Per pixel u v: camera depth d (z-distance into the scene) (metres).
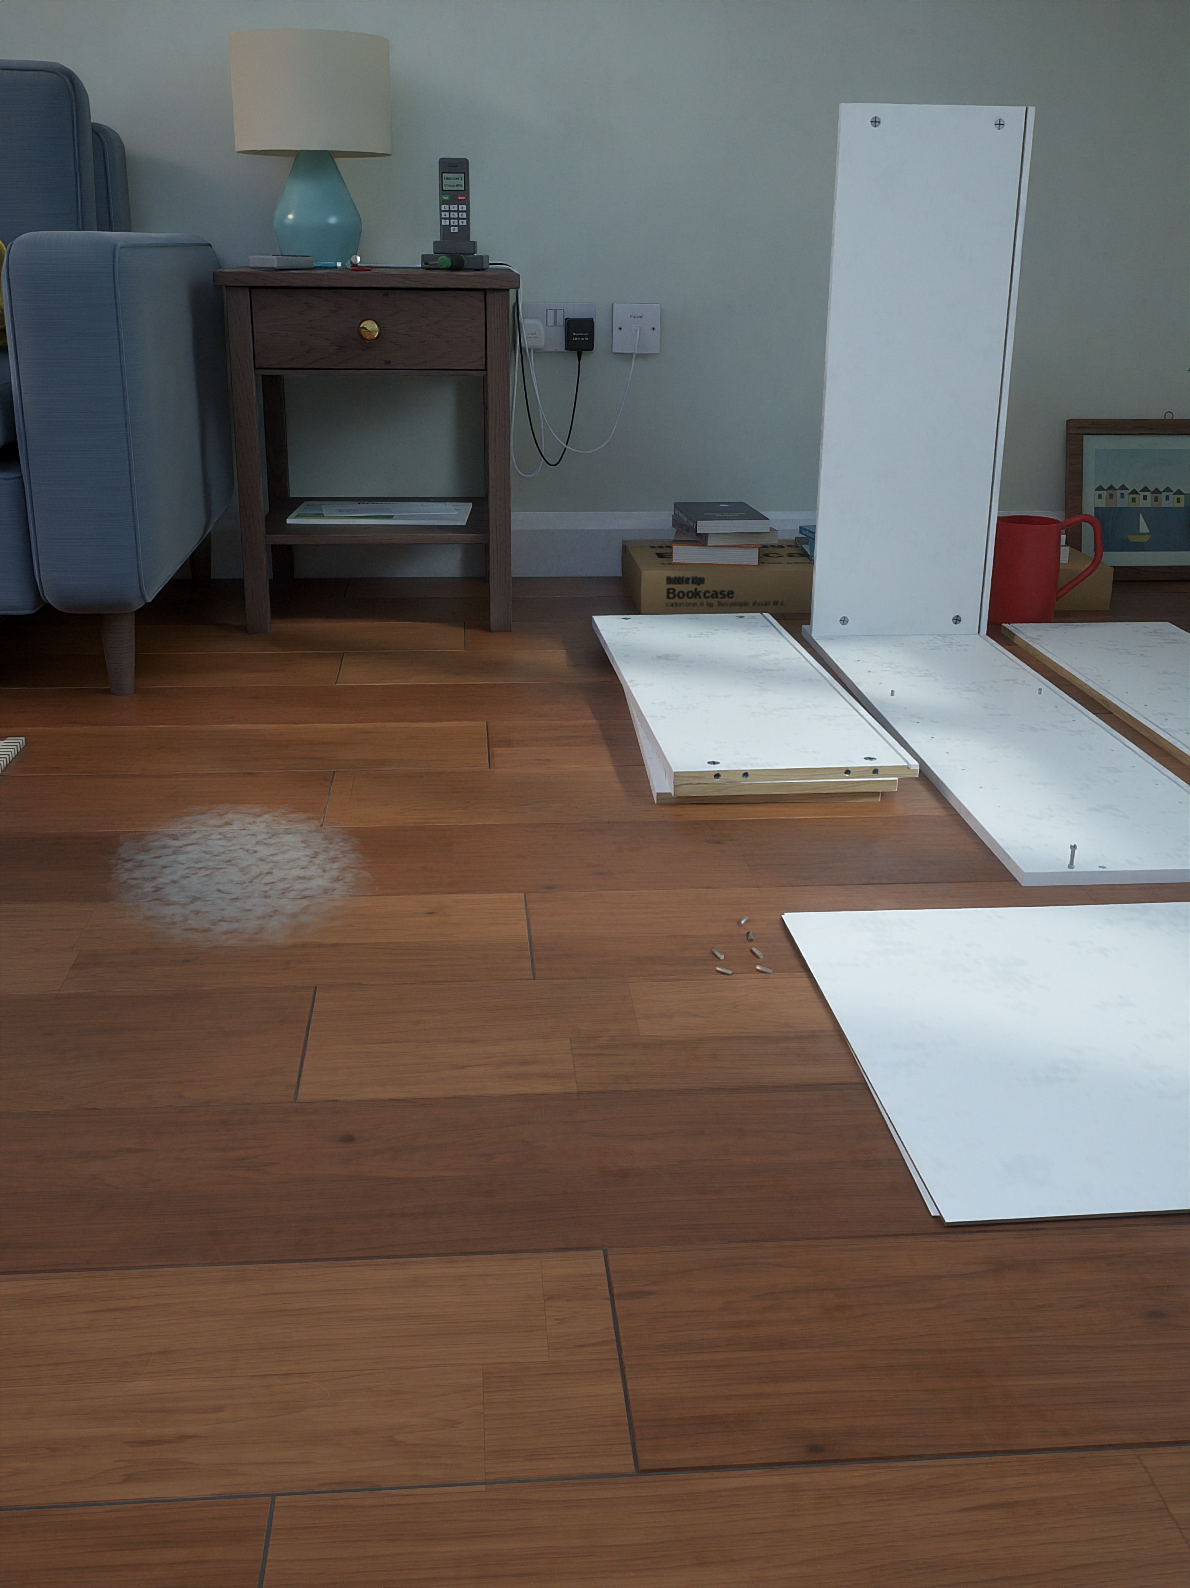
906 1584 0.743
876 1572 0.749
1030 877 1.555
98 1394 0.858
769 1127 1.126
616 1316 0.926
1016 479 3.002
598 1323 0.920
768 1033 1.260
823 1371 0.882
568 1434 0.834
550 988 1.331
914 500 2.423
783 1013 1.293
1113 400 2.969
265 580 2.488
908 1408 0.854
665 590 2.666
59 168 2.461
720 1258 0.979
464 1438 0.830
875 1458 0.820
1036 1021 1.274
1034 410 2.962
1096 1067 1.204
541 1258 0.978
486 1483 0.801
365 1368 0.881
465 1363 0.886
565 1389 0.867
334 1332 0.909
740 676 2.127
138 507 2.040
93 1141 1.097
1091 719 2.065
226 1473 0.805
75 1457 0.814
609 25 2.686
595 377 2.873
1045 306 2.902
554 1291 0.947
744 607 2.690
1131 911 1.489
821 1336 0.910
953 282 2.322
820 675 2.137
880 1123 1.133
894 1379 0.876
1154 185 2.849
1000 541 2.596
